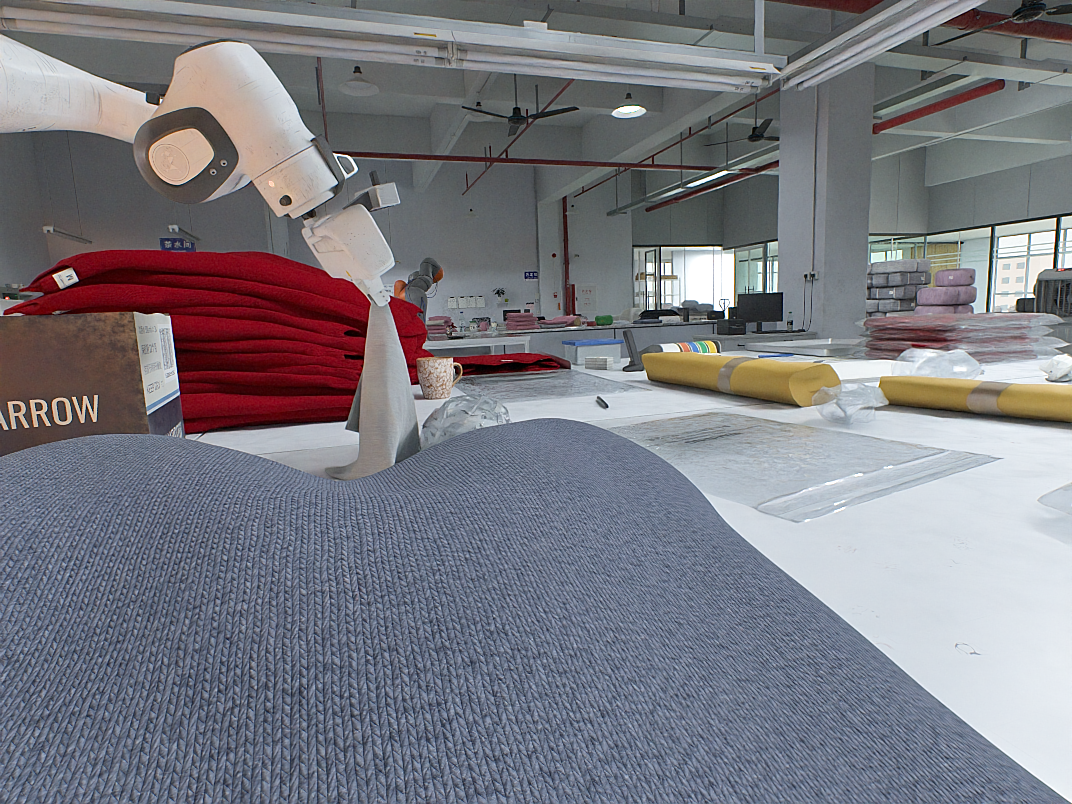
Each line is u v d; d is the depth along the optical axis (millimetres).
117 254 1130
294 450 978
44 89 660
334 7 1833
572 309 16505
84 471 223
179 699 126
